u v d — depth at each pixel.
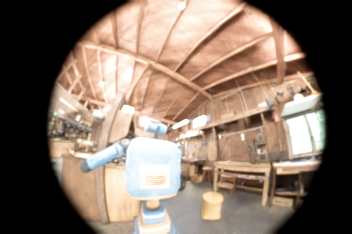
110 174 0.555
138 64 1.616
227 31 0.621
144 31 0.731
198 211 0.870
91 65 0.949
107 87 1.894
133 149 0.372
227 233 0.354
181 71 2.032
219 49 1.052
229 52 1.040
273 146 1.046
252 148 1.289
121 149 0.404
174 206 0.992
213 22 0.535
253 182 1.172
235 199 1.055
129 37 0.782
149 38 0.920
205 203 0.810
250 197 0.959
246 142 1.652
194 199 1.261
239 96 2.036
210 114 3.026
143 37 0.869
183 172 2.691
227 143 2.133
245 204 0.807
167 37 0.935
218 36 0.773
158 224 0.281
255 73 1.248
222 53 1.127
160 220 0.313
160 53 1.379
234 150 1.892
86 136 1.907
